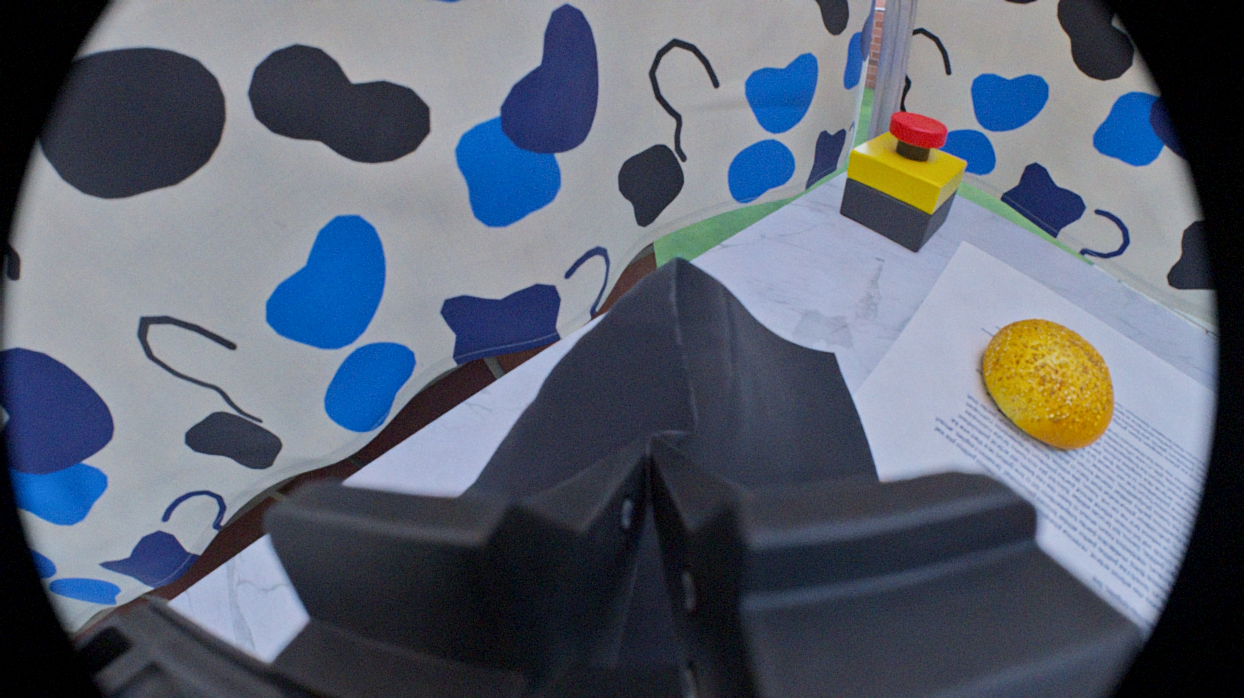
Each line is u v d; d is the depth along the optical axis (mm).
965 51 190
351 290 159
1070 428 103
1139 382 116
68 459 93
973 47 184
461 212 156
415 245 164
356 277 158
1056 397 106
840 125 262
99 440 104
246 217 107
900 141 198
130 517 123
